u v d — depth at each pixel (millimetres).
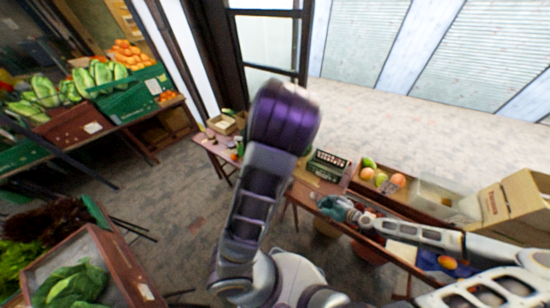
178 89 2591
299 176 1292
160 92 2432
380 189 1011
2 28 5656
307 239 1781
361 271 1570
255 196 289
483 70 3139
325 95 4233
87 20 4373
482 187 2197
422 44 3403
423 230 575
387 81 4175
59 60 4420
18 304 873
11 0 5584
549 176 715
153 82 2308
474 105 3516
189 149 2860
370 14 3545
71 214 1020
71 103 1654
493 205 799
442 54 3310
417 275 867
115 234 1145
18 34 5926
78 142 1808
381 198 1045
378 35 3691
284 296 551
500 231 761
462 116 3412
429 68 3551
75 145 1777
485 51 2983
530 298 315
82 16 4284
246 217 315
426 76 3663
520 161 2507
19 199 2100
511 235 744
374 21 3581
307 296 519
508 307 313
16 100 2196
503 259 401
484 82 3225
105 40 4774
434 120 3331
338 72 4698
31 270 863
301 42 1028
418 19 3218
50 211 993
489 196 842
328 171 1177
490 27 2795
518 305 311
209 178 2400
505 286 353
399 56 3733
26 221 909
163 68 2336
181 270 1604
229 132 1765
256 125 213
